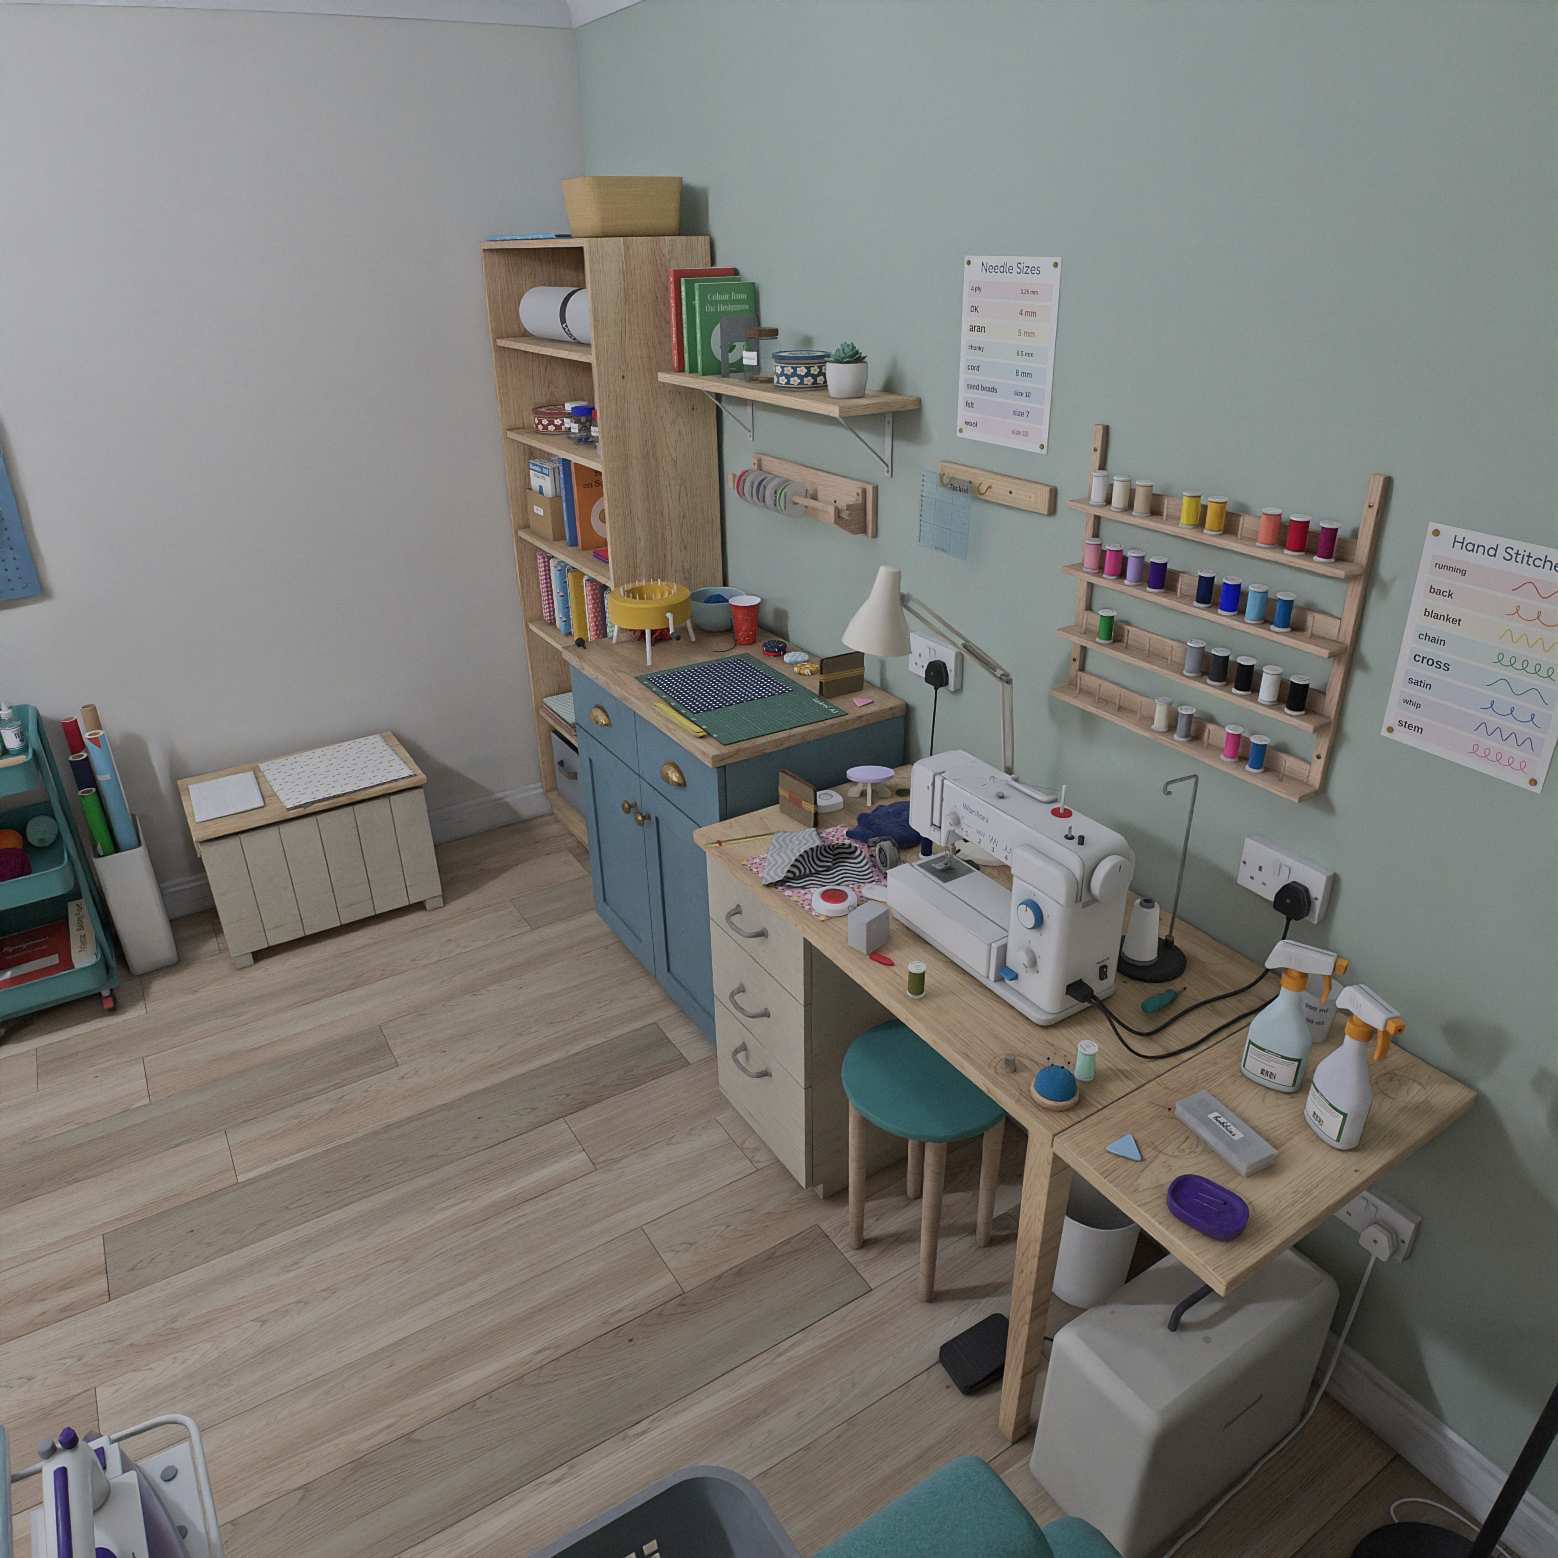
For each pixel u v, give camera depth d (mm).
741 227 2536
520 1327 2017
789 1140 2233
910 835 2125
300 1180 2340
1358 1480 1724
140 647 2963
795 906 1948
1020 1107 1492
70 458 2713
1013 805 1672
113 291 2634
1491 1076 1494
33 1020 2828
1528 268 1212
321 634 3218
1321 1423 1816
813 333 2404
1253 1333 1596
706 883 2421
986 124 1837
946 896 1805
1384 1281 1728
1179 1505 1629
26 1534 1655
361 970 3026
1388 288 1352
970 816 1714
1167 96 1540
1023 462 1970
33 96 2406
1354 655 1521
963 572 2184
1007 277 1887
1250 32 1411
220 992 2938
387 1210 2267
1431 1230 1632
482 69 2894
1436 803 1471
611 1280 2111
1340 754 1578
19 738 2694
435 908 3299
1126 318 1702
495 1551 1654
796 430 2555
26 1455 1773
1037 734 2119
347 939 3162
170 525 2895
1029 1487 1736
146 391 2752
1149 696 1858
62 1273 2112
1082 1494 1646
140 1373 1920
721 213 2592
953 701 2313
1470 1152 1547
